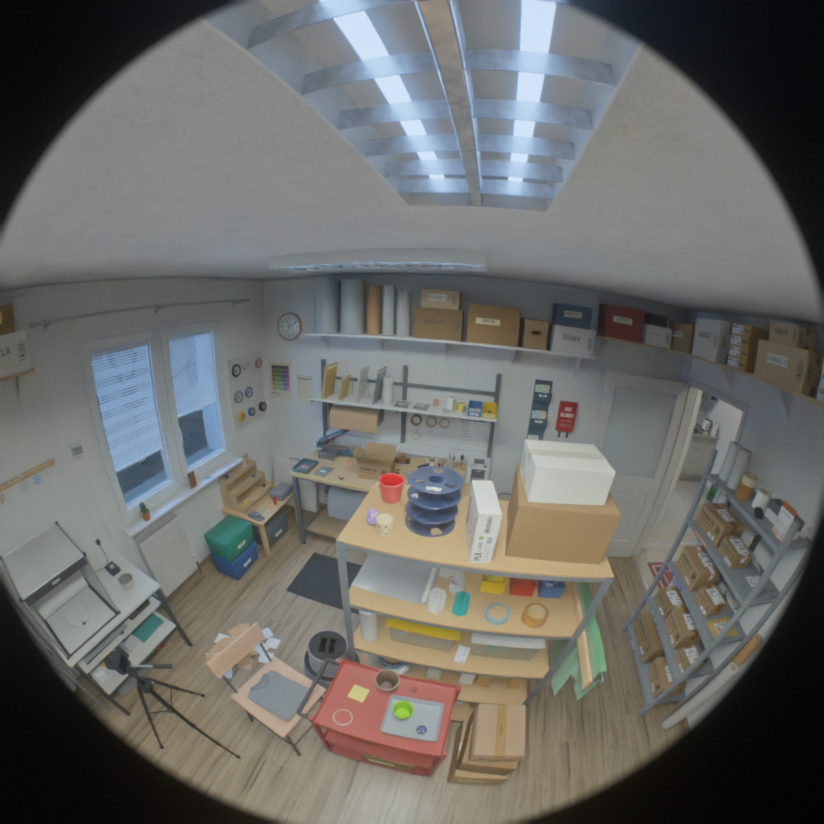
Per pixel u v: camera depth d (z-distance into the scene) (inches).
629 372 101.72
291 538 129.60
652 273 45.70
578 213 26.26
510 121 12.64
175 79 7.03
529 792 34.07
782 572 30.99
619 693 55.48
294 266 66.81
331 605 97.21
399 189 20.77
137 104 7.60
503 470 125.28
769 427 46.13
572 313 92.81
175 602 84.25
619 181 16.69
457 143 13.20
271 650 76.02
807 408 32.96
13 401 38.05
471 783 38.11
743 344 50.09
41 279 35.68
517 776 39.19
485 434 122.46
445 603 48.01
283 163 19.23
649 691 49.63
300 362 135.28
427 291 103.83
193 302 89.74
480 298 109.88
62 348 50.65
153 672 55.71
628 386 97.29
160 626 63.11
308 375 135.96
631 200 19.26
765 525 34.80
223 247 49.54
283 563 114.46
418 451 130.14
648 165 12.96
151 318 78.23
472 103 9.63
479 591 50.39
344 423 126.81
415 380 124.54
